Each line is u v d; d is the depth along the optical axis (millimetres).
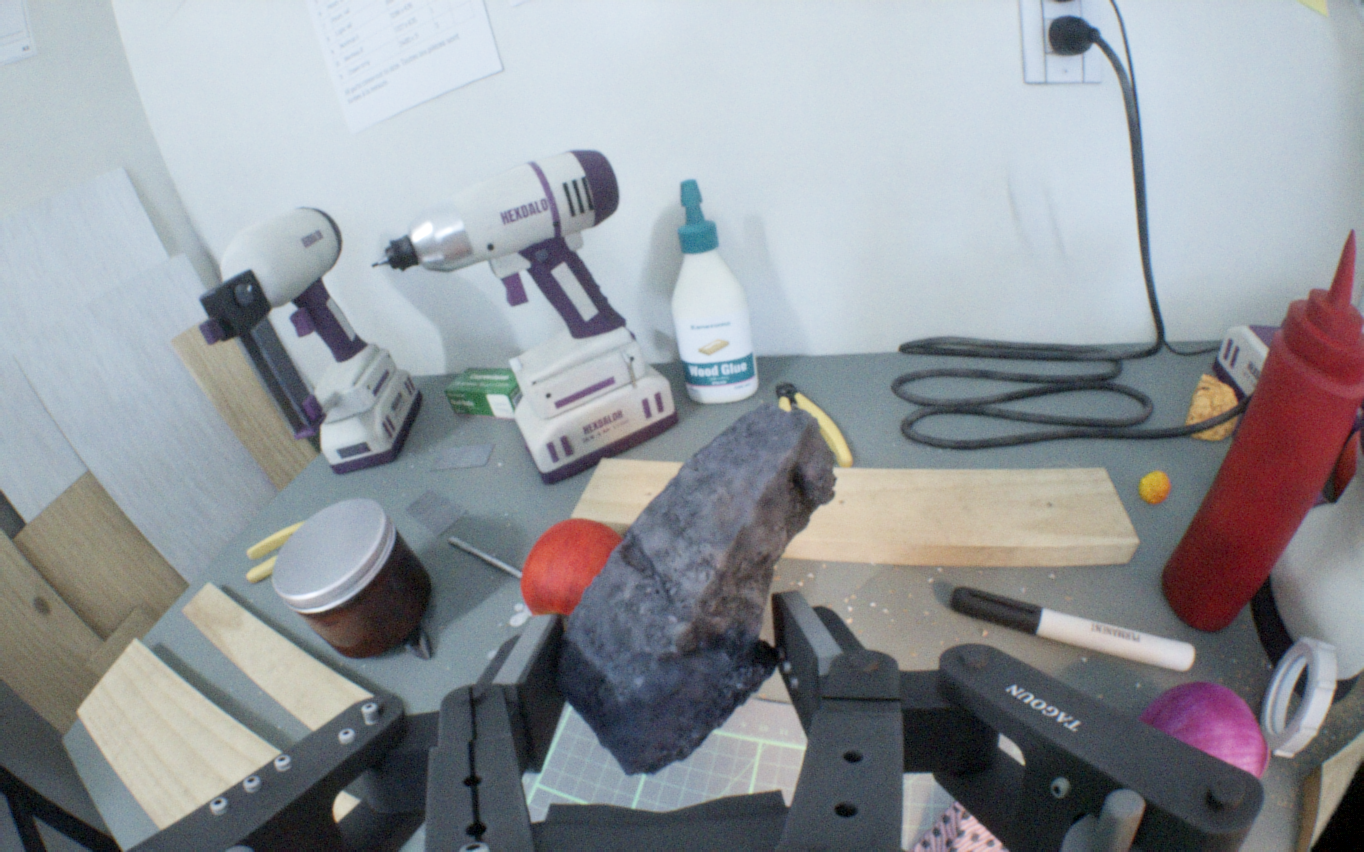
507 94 424
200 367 611
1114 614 180
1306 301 93
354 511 301
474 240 315
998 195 336
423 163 491
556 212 324
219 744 220
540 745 89
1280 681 87
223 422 654
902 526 258
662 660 89
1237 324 282
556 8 367
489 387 507
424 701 256
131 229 559
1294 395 92
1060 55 256
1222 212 248
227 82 501
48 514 414
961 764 60
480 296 566
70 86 445
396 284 598
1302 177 182
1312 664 65
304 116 499
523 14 377
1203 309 296
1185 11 186
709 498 99
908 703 66
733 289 386
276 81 482
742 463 100
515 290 357
